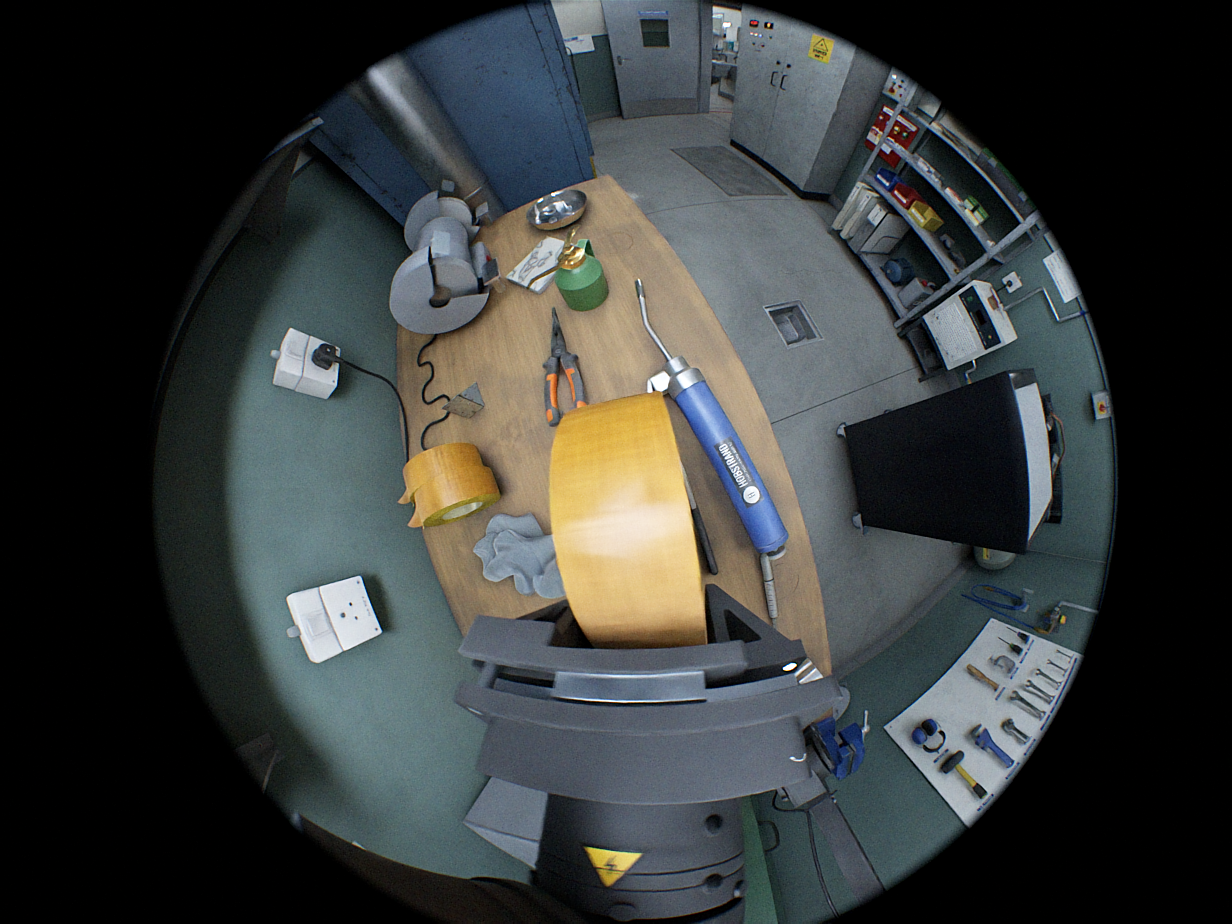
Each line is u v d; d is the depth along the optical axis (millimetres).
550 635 73
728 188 1322
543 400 448
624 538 86
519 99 198
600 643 97
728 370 420
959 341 684
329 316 275
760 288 1294
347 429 336
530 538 402
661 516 85
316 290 221
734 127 1058
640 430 99
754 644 83
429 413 475
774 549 354
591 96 1081
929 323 856
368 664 227
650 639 95
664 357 431
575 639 91
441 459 336
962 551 1065
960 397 406
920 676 658
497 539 408
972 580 837
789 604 398
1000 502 291
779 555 363
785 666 75
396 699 236
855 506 1212
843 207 892
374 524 359
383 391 451
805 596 395
